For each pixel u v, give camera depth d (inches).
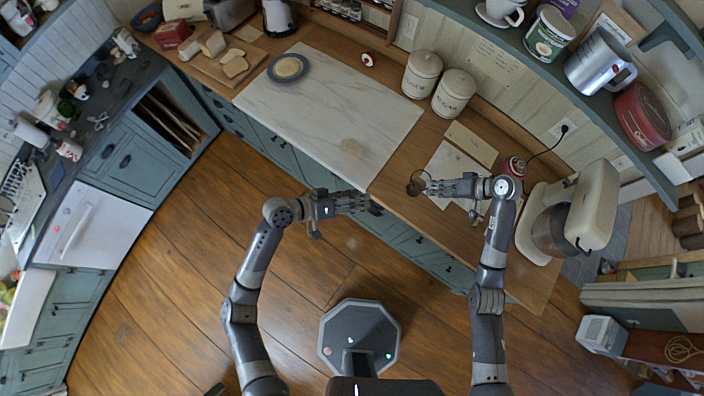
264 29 43.05
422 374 61.44
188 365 57.55
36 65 26.42
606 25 15.79
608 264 70.52
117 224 52.60
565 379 61.03
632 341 52.92
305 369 60.33
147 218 62.70
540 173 39.06
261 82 40.42
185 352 58.49
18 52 17.75
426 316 65.80
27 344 30.60
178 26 38.18
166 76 44.69
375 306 56.35
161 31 37.83
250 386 16.62
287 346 61.70
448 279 58.33
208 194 71.04
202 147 69.70
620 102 18.51
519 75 30.61
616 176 24.44
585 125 28.89
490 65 32.53
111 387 51.58
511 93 34.16
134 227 59.19
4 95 22.13
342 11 37.41
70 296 44.36
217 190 71.53
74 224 39.42
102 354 54.29
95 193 42.21
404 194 36.49
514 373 61.81
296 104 39.47
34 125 32.46
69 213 36.34
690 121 14.37
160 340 58.53
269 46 42.86
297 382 59.16
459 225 35.77
